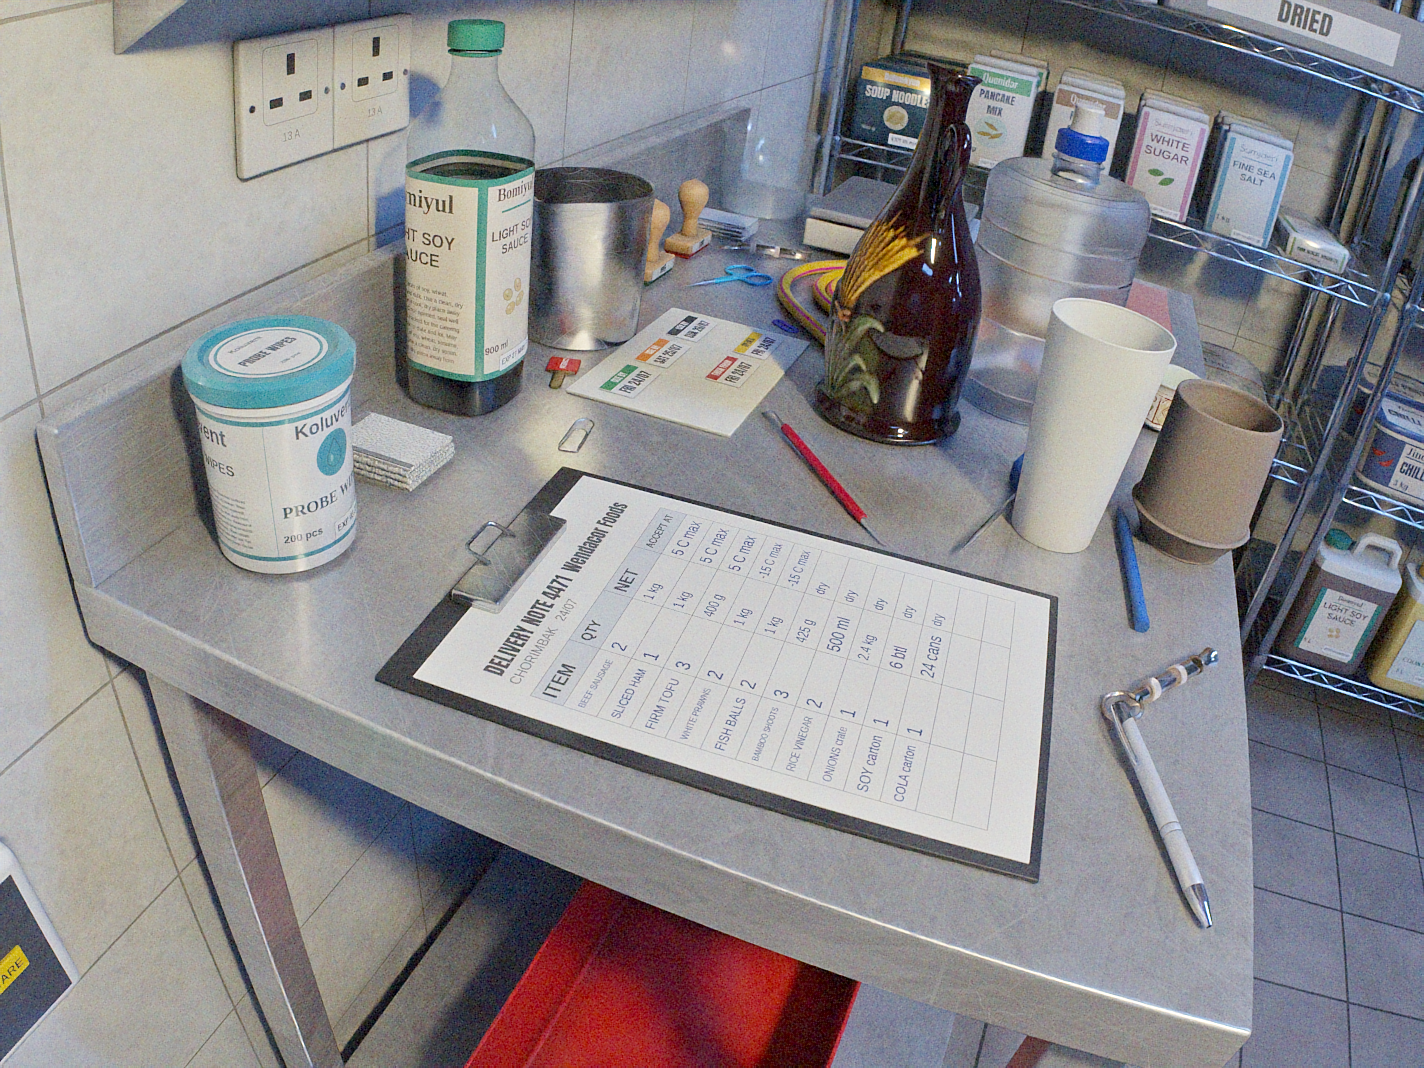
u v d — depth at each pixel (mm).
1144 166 1528
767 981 1135
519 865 1240
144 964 680
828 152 1696
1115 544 670
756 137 1480
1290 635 1821
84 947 610
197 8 489
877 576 600
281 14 552
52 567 522
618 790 449
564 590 557
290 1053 818
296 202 632
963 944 396
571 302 796
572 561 579
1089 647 572
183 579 530
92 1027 629
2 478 471
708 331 876
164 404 528
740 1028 1079
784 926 424
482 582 542
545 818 446
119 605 507
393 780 478
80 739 575
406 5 660
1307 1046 1284
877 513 667
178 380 533
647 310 912
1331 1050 1276
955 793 462
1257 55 1356
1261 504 2165
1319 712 1959
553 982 1025
